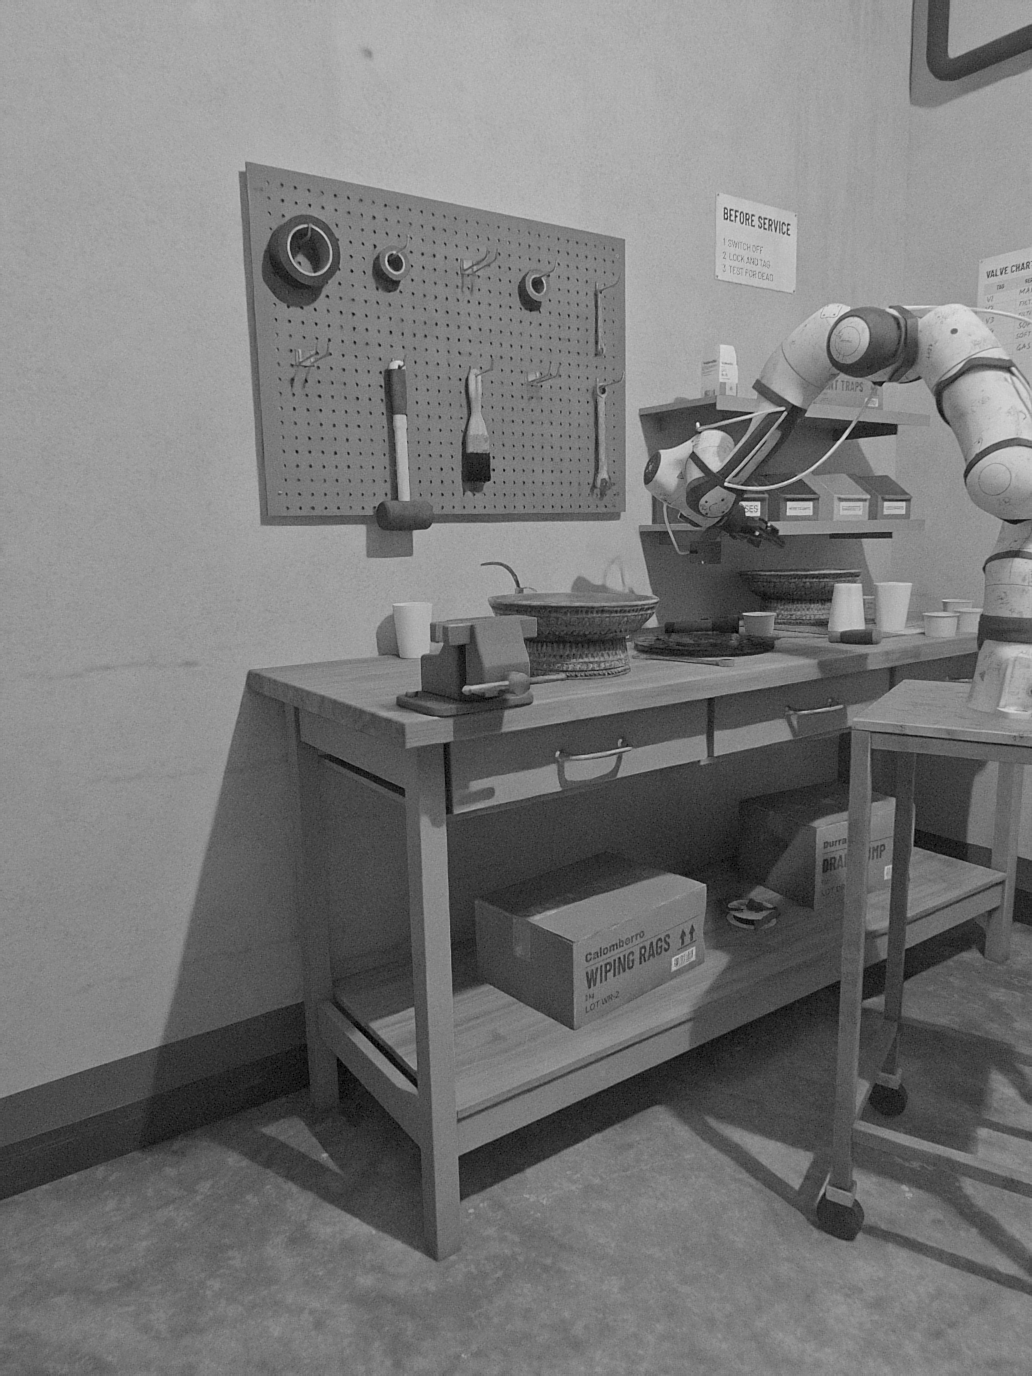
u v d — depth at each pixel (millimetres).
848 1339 1277
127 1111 1688
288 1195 1585
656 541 2249
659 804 2371
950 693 1501
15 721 1503
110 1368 1255
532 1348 1276
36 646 1506
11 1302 1368
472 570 1962
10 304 1423
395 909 1962
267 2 1579
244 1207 1558
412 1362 1258
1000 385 1305
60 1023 1603
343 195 1675
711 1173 1617
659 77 2075
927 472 2671
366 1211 1544
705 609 2375
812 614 2204
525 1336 1296
